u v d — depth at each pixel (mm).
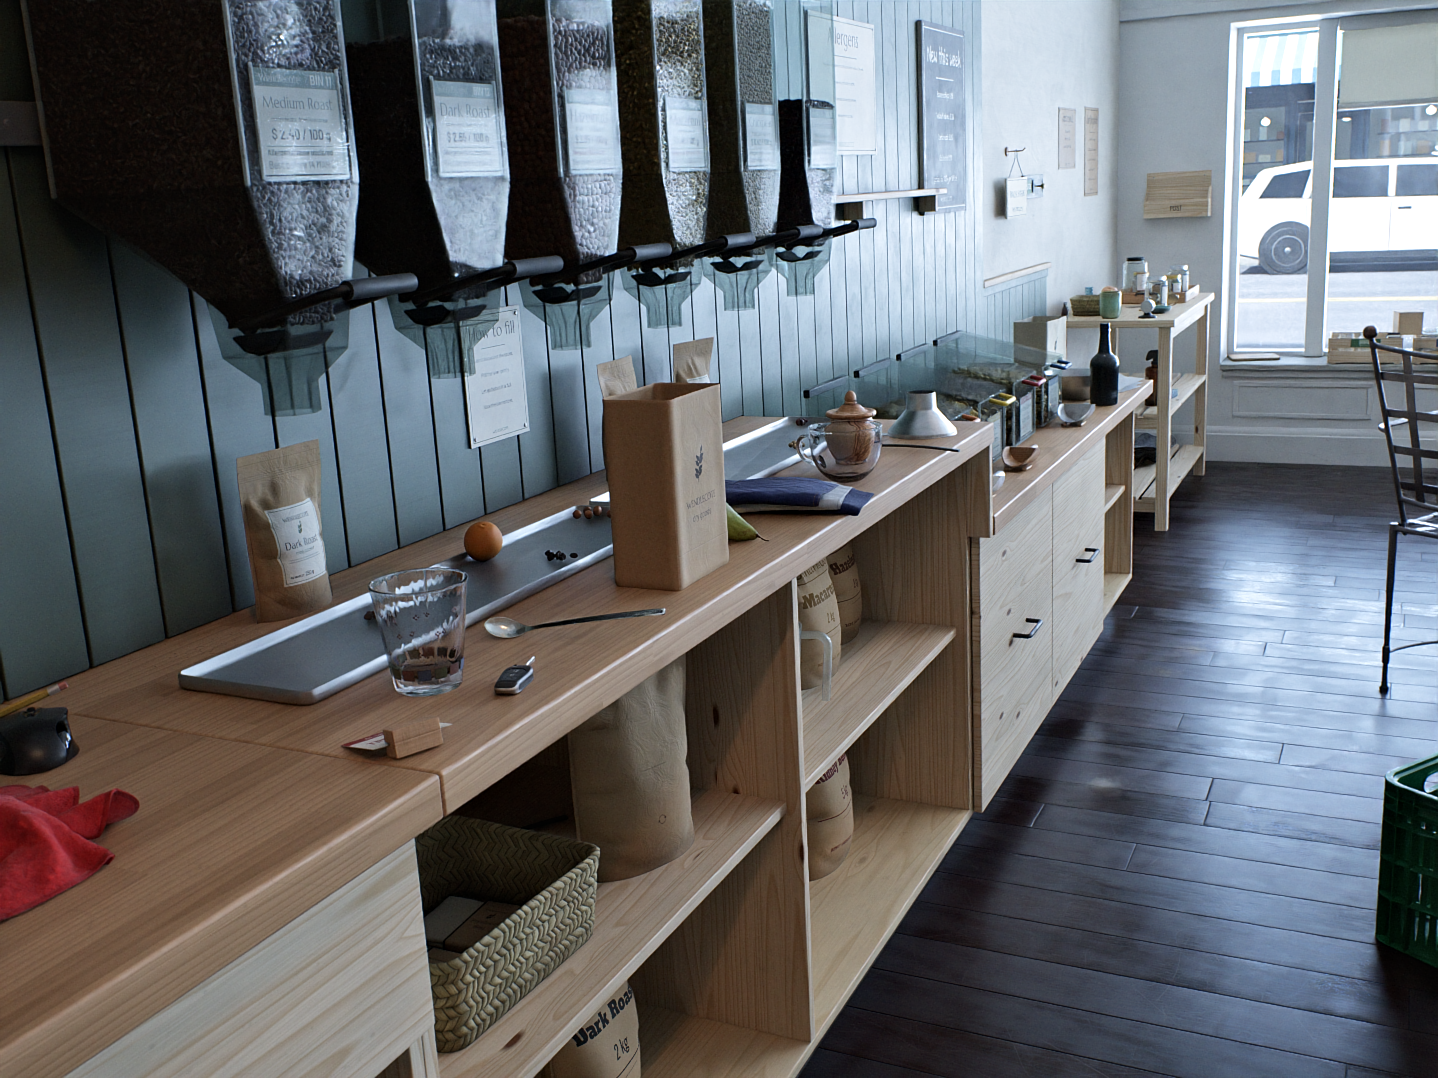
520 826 1951
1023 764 3290
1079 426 3530
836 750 2157
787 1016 2073
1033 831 2952
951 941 2544
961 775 2787
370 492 1816
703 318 2648
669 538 1595
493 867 1715
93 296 1417
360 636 1495
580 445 2275
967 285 4220
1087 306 5387
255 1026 1000
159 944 887
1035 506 3078
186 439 1536
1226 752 3296
